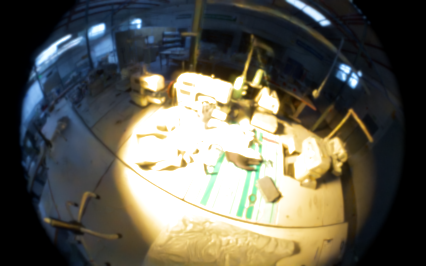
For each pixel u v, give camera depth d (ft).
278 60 24.624
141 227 1.178
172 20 17.024
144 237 1.074
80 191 1.014
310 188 1.991
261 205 1.740
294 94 6.845
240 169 2.199
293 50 13.721
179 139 2.419
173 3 2.561
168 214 1.462
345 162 6.831
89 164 1.494
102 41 9.331
